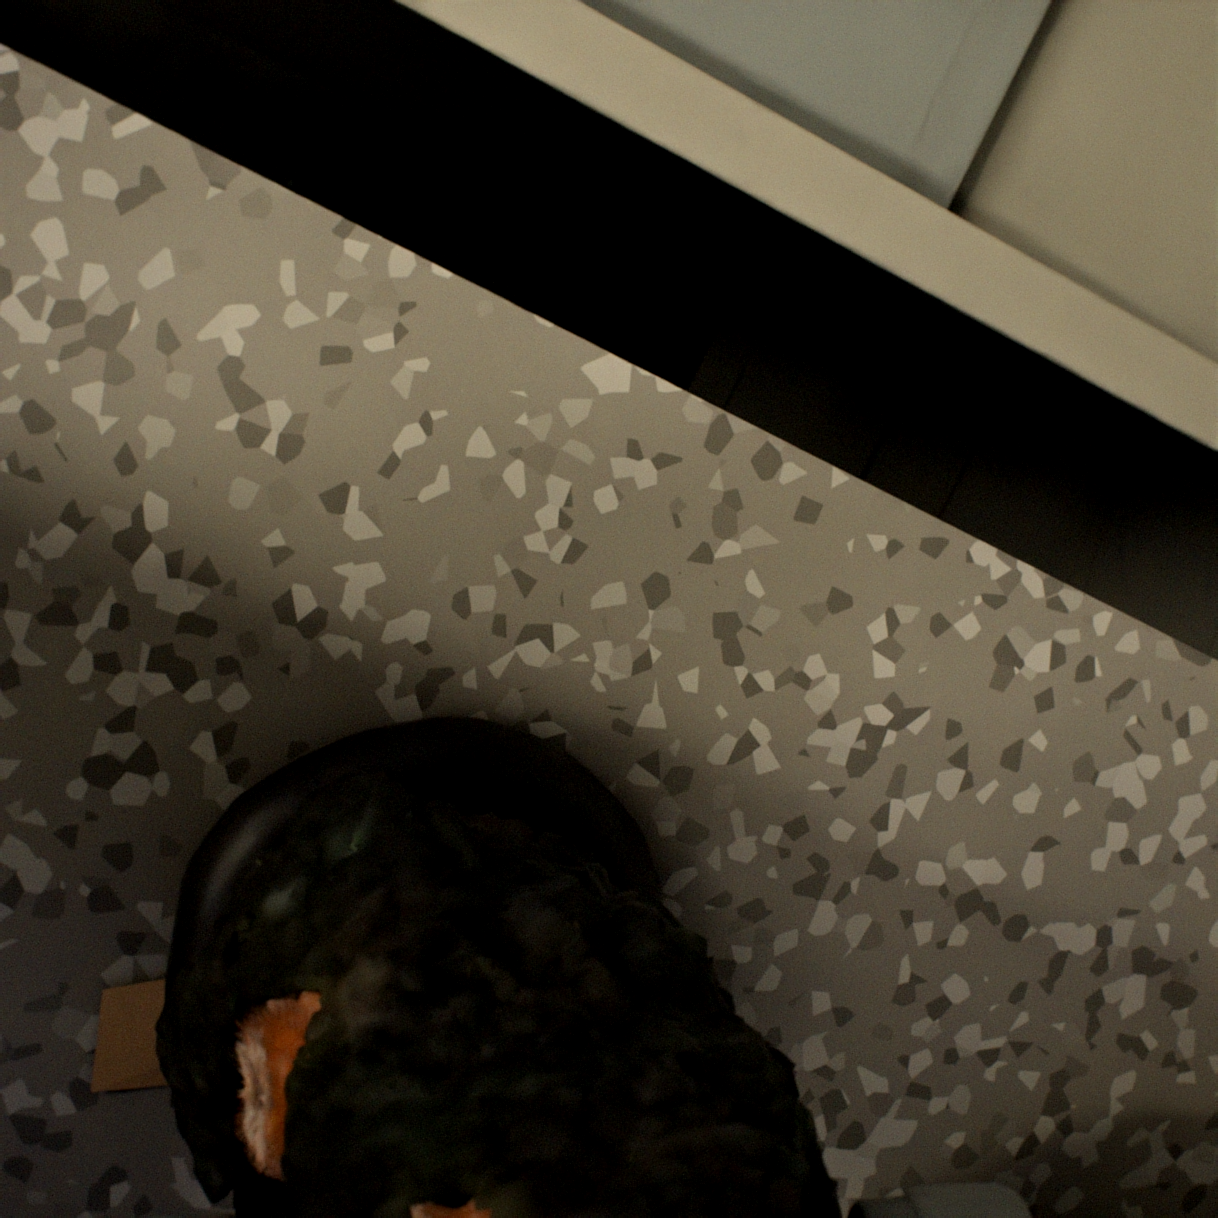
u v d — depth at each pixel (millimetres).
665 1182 126
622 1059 140
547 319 1126
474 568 185
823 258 653
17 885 180
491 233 1109
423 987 148
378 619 183
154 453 175
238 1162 176
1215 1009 215
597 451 186
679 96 440
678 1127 131
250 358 176
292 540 180
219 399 176
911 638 198
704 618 192
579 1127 133
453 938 150
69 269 171
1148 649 205
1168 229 590
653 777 193
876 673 197
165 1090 187
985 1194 140
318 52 850
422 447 181
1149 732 207
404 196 1093
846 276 674
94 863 181
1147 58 633
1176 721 207
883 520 195
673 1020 148
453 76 668
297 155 1074
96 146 169
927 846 203
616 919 154
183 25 1047
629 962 152
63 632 176
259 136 1067
